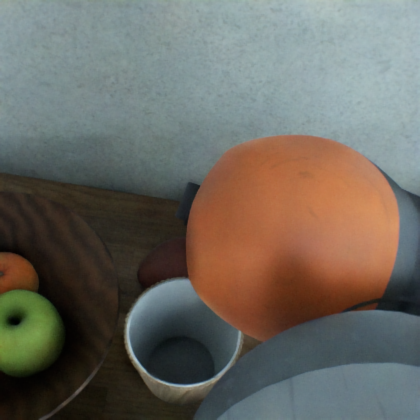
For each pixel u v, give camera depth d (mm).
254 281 332
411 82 552
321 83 569
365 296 359
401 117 591
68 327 654
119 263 716
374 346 232
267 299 334
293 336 247
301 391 221
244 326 360
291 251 327
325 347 234
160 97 617
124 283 704
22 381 629
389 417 205
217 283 344
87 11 539
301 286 333
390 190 374
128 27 547
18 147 723
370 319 249
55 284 679
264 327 351
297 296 335
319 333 243
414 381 220
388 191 371
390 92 566
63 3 535
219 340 631
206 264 350
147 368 654
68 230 666
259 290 333
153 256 667
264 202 330
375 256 354
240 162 350
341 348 232
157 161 707
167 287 592
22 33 571
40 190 757
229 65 567
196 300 613
